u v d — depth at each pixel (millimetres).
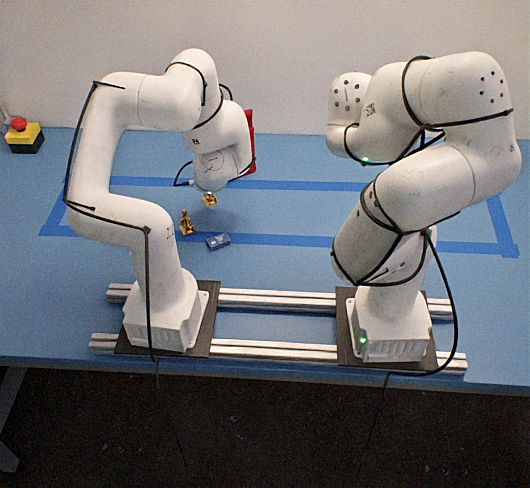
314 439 1639
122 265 1142
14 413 1722
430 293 1072
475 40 1209
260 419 1685
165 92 800
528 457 1589
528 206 1231
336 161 1359
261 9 1193
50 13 1239
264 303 1035
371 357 909
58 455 1628
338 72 1293
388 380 961
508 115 567
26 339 1024
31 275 1130
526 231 1179
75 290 1100
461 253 1141
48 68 1348
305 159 1368
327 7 1178
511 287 1077
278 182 1311
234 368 974
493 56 1234
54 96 1411
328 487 1545
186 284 957
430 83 584
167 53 1291
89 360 991
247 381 1773
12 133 1380
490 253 1139
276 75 1312
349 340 961
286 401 1723
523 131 1380
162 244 810
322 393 1738
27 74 1367
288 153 1386
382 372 957
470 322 1024
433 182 549
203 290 1045
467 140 574
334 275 1109
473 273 1104
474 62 552
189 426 1676
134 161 1379
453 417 1676
